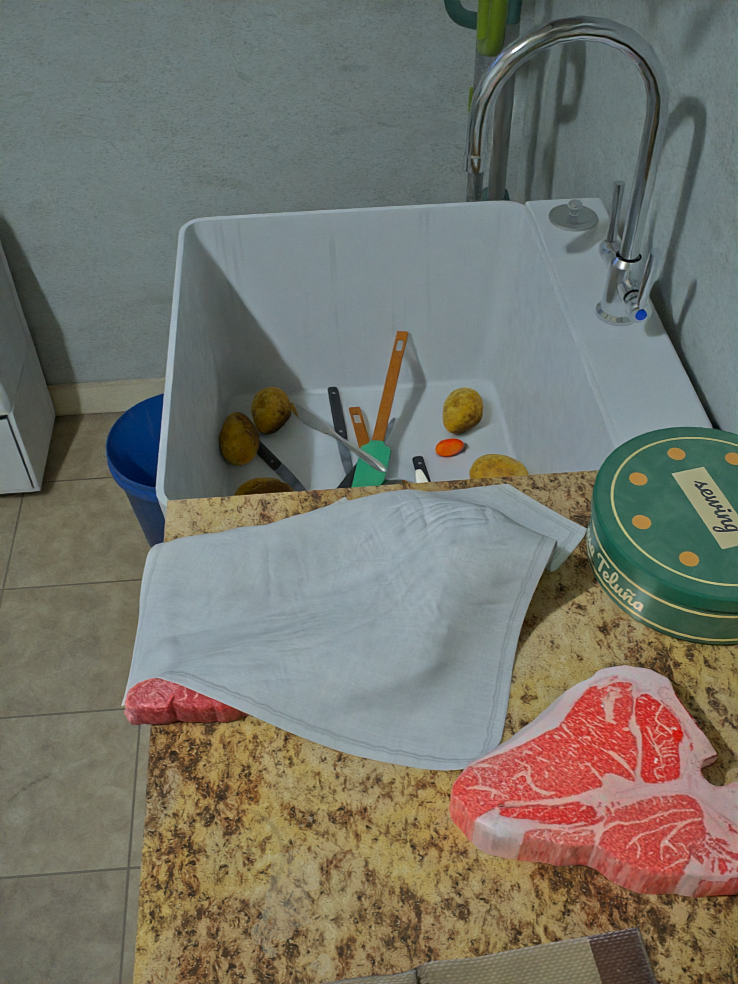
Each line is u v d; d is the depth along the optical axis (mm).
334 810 697
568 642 794
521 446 1431
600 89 1441
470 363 1570
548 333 1272
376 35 1792
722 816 652
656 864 629
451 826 687
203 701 731
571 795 664
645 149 1035
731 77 1007
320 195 2019
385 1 1749
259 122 1893
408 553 808
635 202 1081
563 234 1325
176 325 1194
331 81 1847
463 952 628
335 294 1462
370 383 1579
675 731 696
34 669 1867
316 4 1743
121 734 1769
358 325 1502
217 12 1737
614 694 717
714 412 1119
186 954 629
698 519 797
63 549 2075
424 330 1519
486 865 668
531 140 1887
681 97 1142
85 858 1609
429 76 1857
